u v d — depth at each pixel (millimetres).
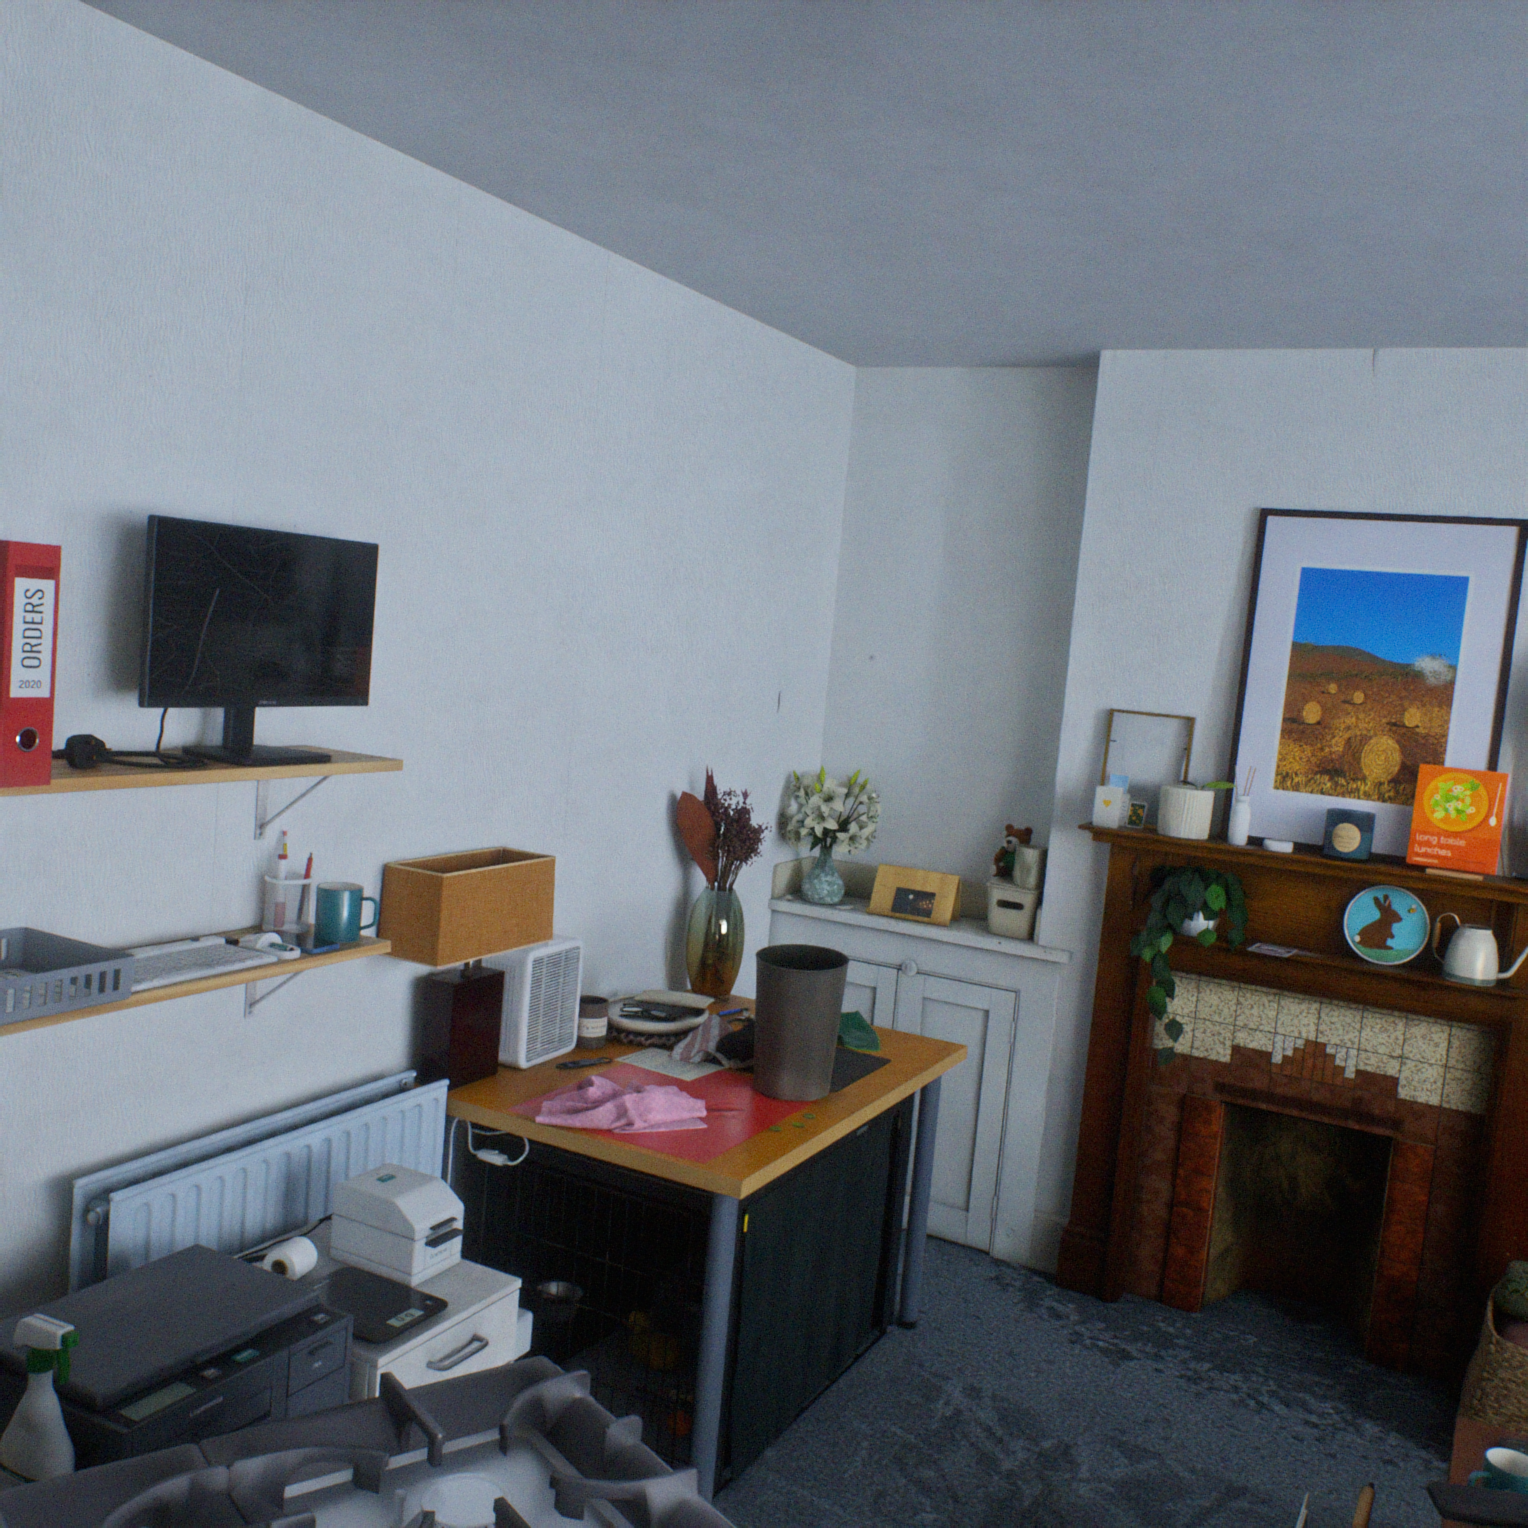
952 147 2521
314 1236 2582
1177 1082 4049
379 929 3008
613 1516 1461
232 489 2565
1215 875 3885
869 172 2697
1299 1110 3905
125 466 2371
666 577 3838
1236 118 2271
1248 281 3221
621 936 3851
